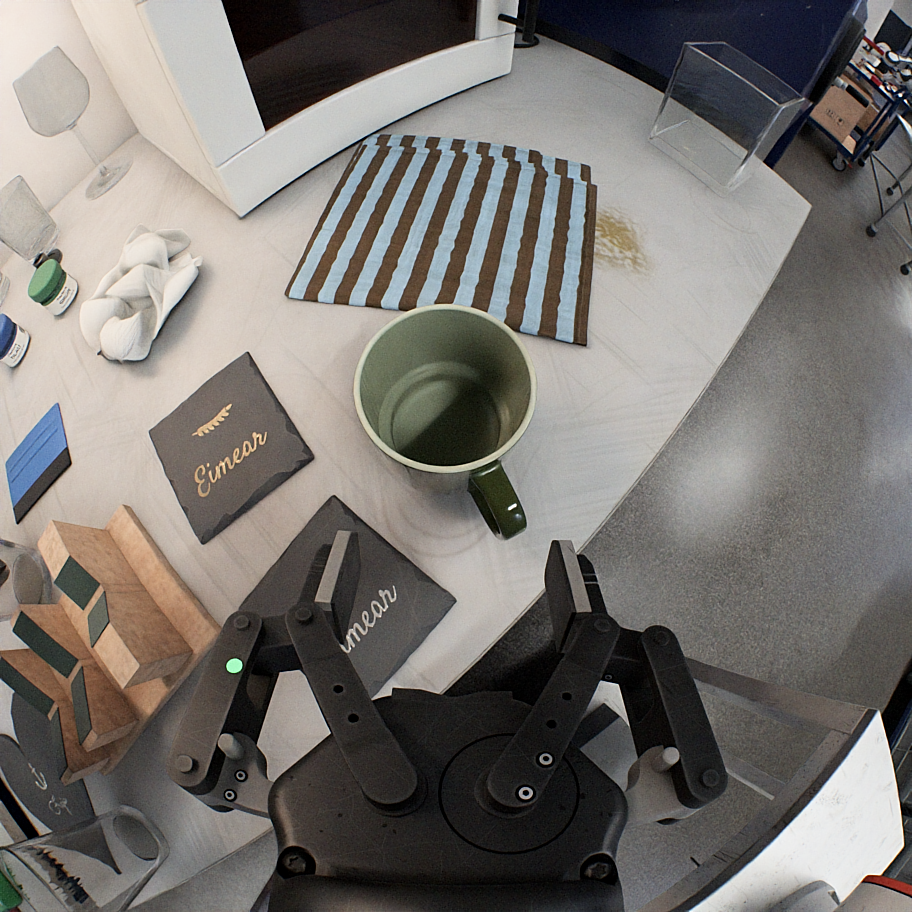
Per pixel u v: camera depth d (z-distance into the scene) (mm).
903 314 1397
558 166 341
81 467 267
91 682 198
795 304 1336
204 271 309
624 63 425
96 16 127
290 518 262
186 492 260
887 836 152
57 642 194
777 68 256
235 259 312
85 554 198
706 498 1140
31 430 270
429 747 87
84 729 165
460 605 252
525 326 288
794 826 187
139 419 277
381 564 252
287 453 268
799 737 935
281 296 302
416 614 245
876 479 1162
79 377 286
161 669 198
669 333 300
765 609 1057
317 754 83
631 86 399
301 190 331
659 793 77
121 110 335
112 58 194
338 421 278
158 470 268
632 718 110
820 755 232
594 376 289
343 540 150
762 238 335
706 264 320
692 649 1034
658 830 881
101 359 290
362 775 73
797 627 1038
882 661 980
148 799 202
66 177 342
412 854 63
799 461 1173
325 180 334
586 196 330
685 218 333
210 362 288
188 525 259
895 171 1948
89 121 306
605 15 354
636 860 851
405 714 95
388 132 353
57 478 262
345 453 273
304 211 324
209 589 249
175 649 211
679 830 875
